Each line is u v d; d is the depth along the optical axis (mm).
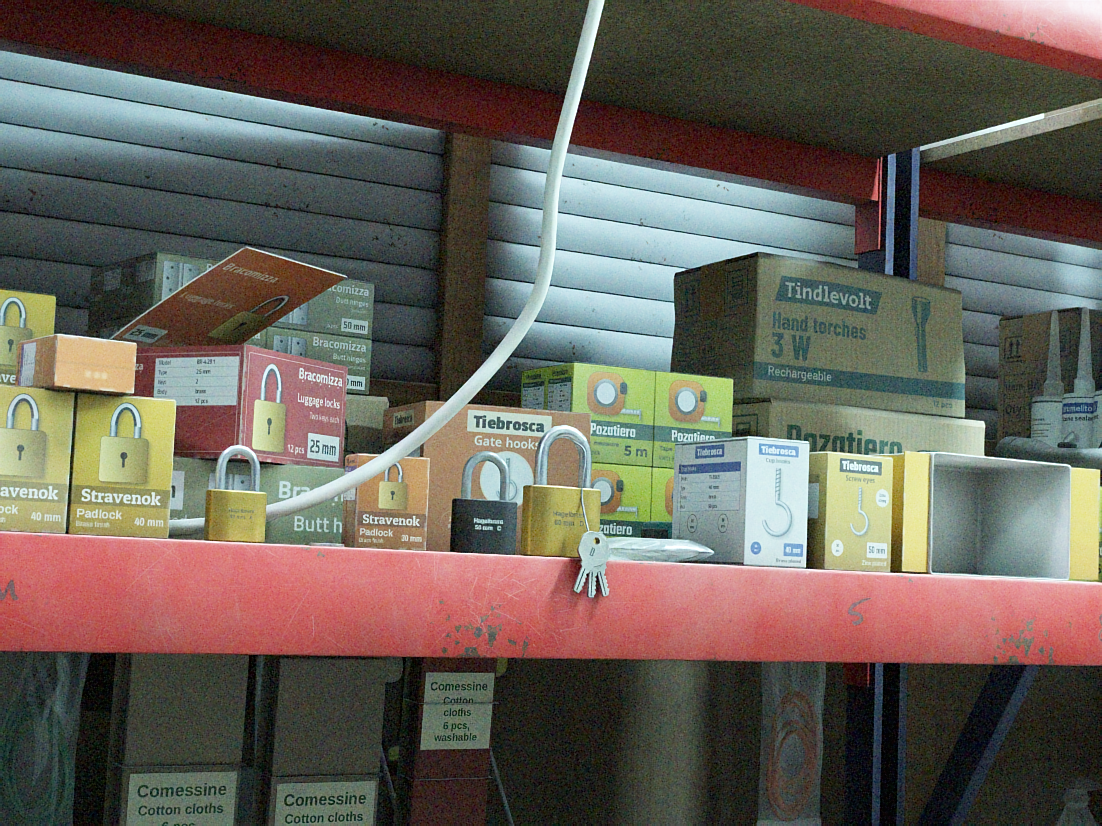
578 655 1228
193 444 1226
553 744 2180
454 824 1737
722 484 1363
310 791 1652
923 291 1875
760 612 1310
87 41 1645
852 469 1388
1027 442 1707
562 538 1242
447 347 2104
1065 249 2670
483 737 1750
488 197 2144
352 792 1674
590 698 2211
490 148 2149
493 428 1466
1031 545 1554
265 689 1658
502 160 2181
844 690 2418
